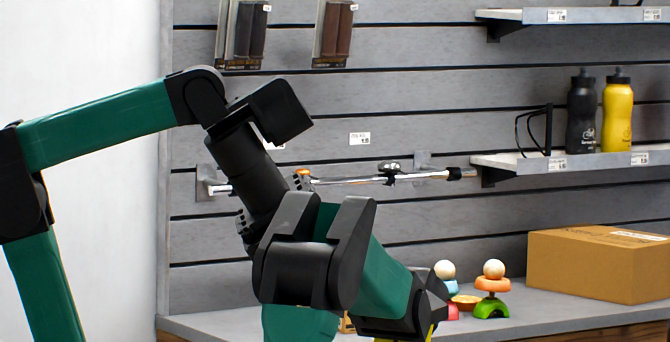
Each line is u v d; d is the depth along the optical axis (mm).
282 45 4190
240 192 2262
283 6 4180
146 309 4110
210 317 4098
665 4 4839
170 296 4100
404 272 2057
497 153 4589
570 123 4594
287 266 1853
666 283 4435
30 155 2220
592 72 4723
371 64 4334
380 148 4376
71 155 2232
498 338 4071
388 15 4345
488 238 4598
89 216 4004
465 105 4505
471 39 4492
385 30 4345
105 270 4041
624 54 4778
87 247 4010
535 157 4418
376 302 2028
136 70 4028
